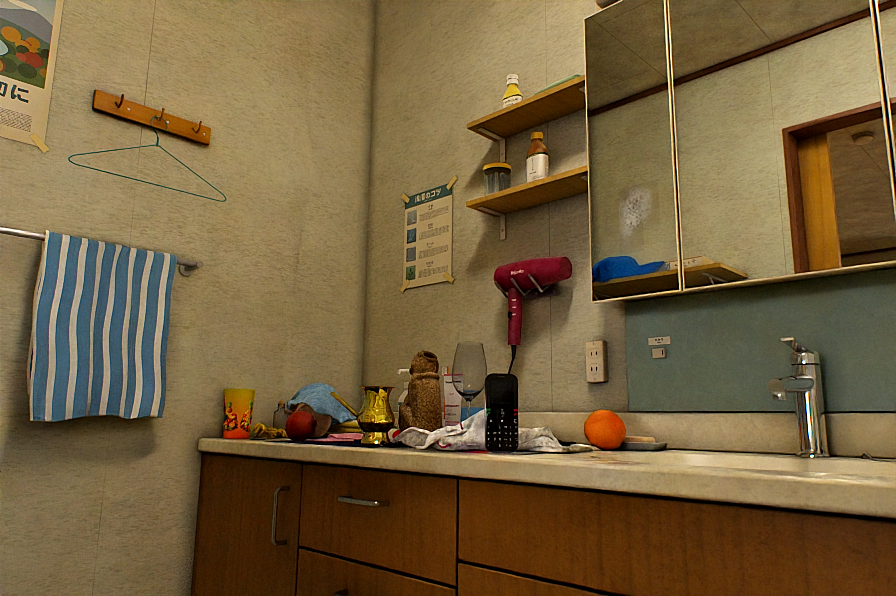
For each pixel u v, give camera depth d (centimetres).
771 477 72.0
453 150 195.3
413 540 111.1
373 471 121.0
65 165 155.7
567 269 153.6
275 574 138.7
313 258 203.3
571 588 88.7
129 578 154.8
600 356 147.3
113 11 168.3
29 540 141.5
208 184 181.2
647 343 140.9
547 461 93.1
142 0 174.1
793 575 70.1
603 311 151.1
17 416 142.7
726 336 129.2
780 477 71.4
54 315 142.6
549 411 157.8
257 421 183.1
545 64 174.4
